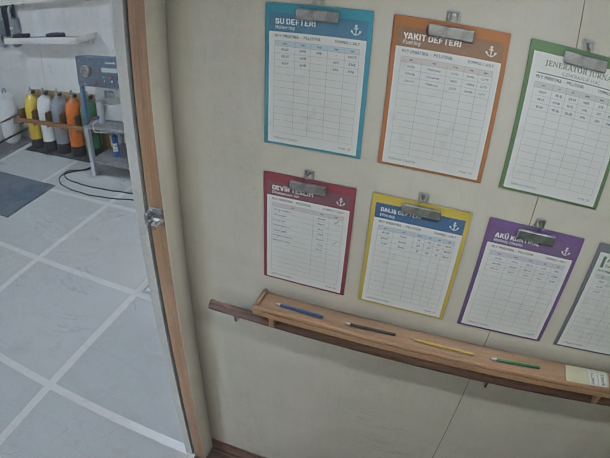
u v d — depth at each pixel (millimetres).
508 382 1151
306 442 1705
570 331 1068
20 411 2012
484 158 943
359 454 1634
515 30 795
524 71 828
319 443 1679
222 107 1105
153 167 1168
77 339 2470
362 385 1427
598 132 822
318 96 1005
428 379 1320
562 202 927
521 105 859
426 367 1216
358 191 1094
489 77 856
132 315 2667
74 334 2500
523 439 1320
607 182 865
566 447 1278
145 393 2203
